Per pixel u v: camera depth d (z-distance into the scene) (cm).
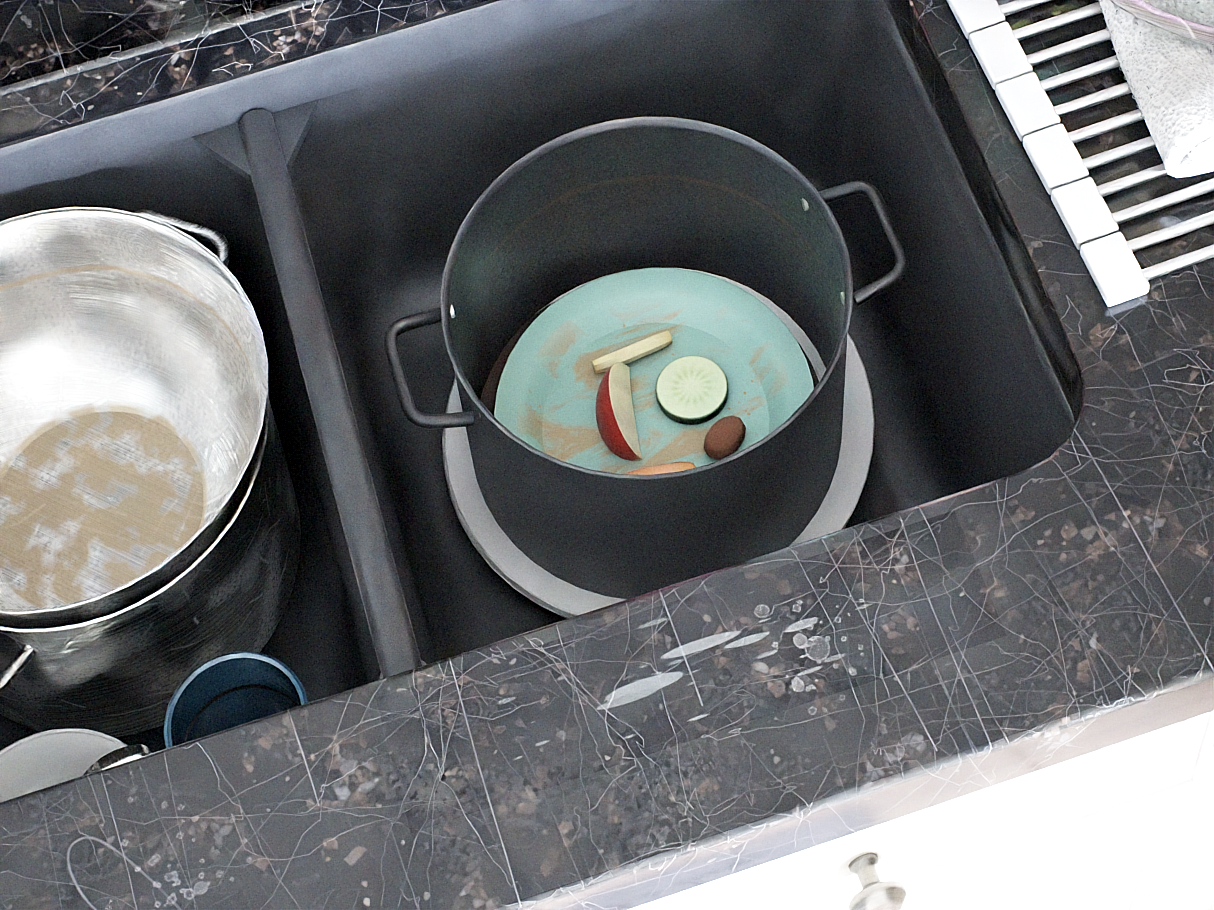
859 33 148.5
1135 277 125.7
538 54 148.7
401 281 158.7
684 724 115.3
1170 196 128.3
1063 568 118.2
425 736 115.9
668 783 113.8
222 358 144.8
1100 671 115.3
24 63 139.2
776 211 147.7
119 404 148.9
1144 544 118.6
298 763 115.6
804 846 115.5
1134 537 118.9
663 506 136.2
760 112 158.1
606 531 138.8
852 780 113.3
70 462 147.5
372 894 112.0
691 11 149.9
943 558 119.0
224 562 136.7
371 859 112.9
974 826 125.8
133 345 147.8
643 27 149.7
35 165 143.0
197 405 146.7
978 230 134.8
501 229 147.2
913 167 144.1
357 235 154.8
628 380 151.8
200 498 145.7
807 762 113.9
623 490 134.9
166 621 135.9
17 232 142.8
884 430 152.4
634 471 147.3
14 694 140.4
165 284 144.7
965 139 133.8
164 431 148.2
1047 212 129.2
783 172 144.3
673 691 116.3
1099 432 122.0
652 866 112.1
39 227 142.9
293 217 140.7
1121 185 129.0
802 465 140.2
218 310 142.6
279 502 142.5
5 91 138.4
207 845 113.8
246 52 141.7
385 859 112.8
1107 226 127.4
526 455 136.1
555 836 112.8
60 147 142.5
